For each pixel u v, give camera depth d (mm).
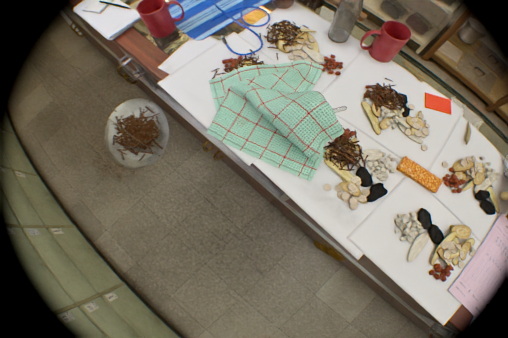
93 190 1459
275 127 574
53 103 1617
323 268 1377
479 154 577
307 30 651
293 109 477
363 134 581
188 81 607
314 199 537
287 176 549
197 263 1367
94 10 647
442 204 540
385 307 1320
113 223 1410
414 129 579
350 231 520
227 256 1382
